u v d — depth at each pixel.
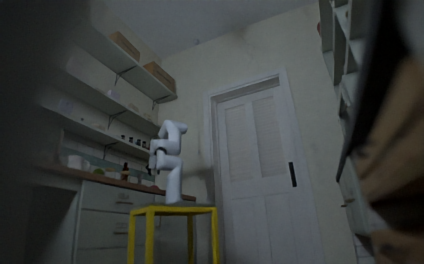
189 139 2.545
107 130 2.072
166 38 2.893
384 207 0.828
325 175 1.846
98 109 2.005
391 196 0.724
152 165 1.918
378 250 0.767
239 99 2.647
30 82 0.051
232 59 2.697
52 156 0.059
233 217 2.210
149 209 1.106
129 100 2.439
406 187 0.525
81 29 0.073
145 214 1.355
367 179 0.729
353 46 1.154
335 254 1.615
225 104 2.705
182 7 2.492
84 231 1.107
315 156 1.931
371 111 0.654
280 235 1.973
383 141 0.493
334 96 2.041
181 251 1.848
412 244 0.398
